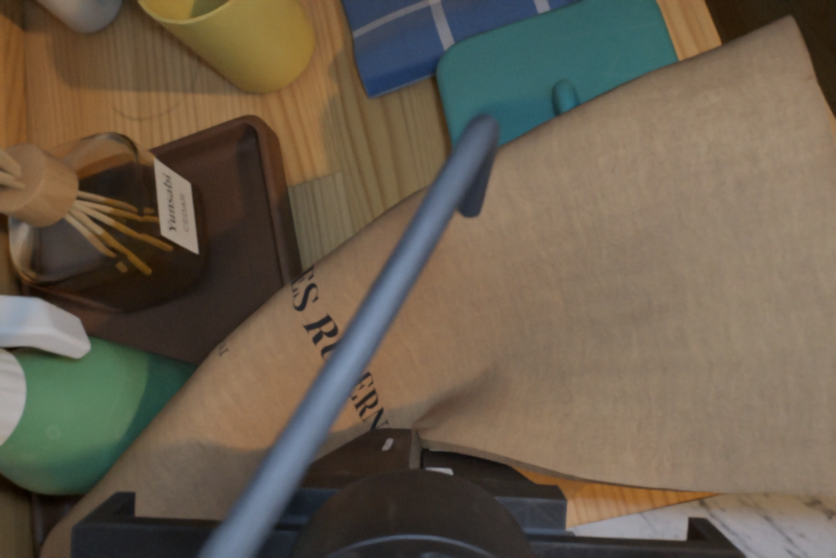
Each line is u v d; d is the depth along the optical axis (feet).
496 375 0.792
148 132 1.321
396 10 1.235
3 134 1.323
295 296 0.783
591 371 0.717
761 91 0.625
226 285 1.172
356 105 1.227
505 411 0.740
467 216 0.386
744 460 0.615
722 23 3.919
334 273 0.771
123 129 1.338
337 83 1.249
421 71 1.181
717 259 0.638
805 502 0.903
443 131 1.173
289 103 1.262
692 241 0.647
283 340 0.774
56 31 1.448
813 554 0.886
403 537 0.389
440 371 0.831
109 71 1.384
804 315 0.602
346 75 1.249
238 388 0.772
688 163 0.643
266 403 0.778
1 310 0.651
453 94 0.974
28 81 1.429
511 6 1.146
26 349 0.807
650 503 0.950
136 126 1.332
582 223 0.697
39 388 0.762
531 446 0.699
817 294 0.596
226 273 1.178
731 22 3.908
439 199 0.283
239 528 0.216
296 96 1.263
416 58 1.174
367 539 0.391
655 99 0.667
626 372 0.694
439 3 1.208
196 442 0.762
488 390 0.781
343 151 1.209
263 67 1.189
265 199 1.198
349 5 1.275
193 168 1.249
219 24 1.058
